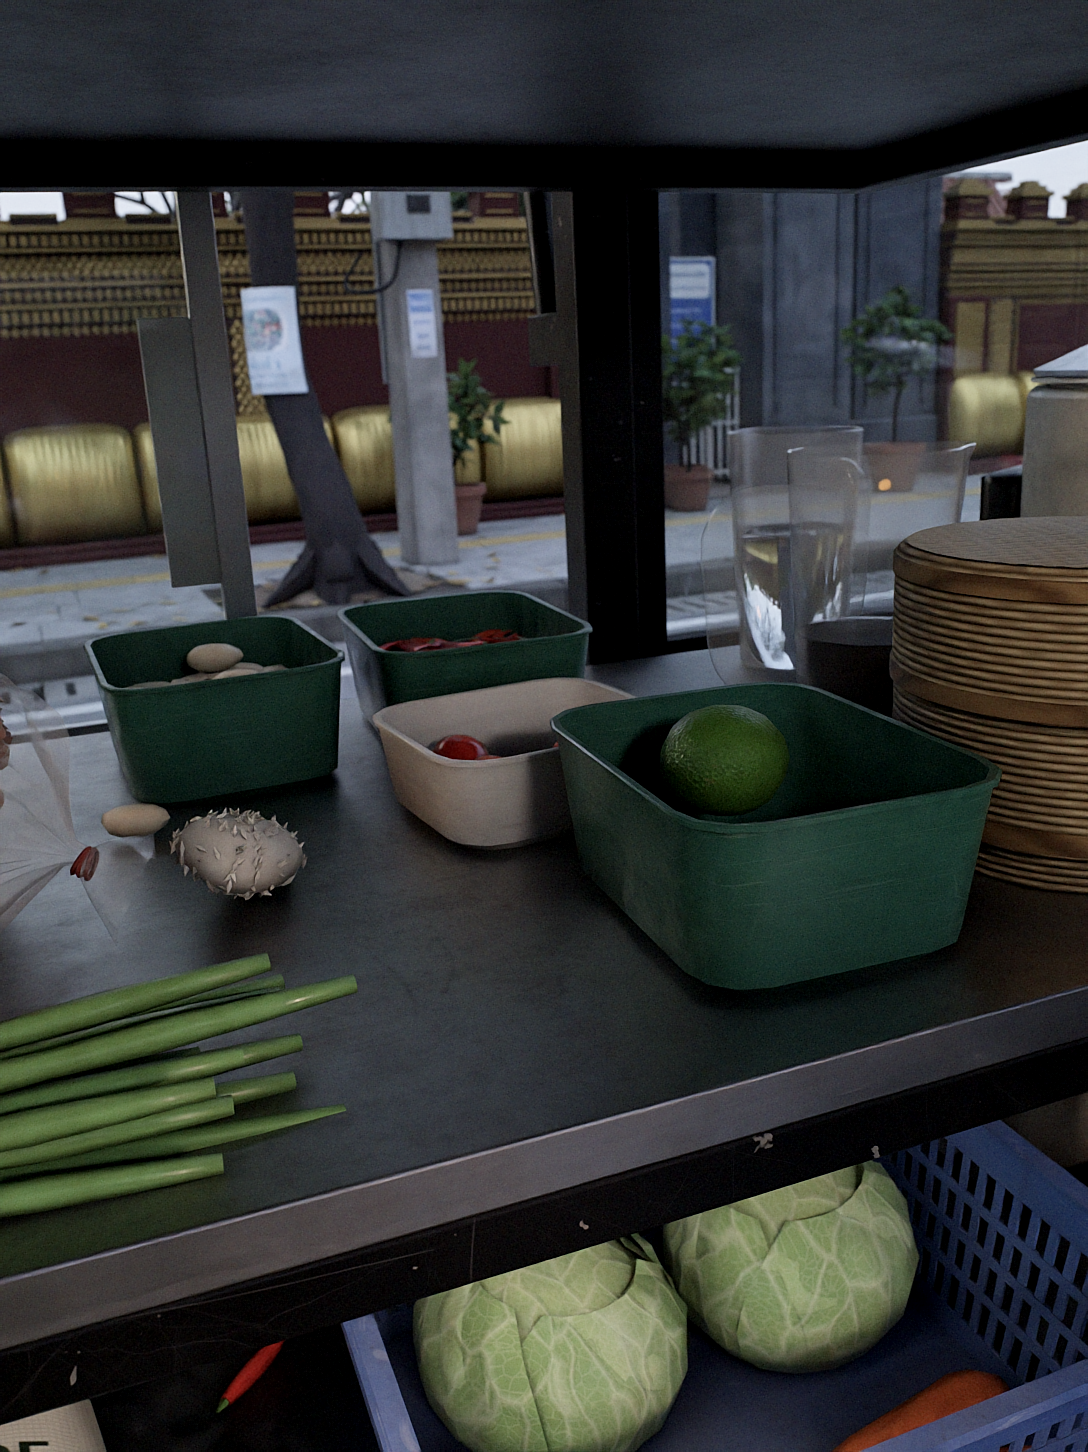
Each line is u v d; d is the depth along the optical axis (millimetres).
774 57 540
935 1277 771
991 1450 497
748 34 499
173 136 646
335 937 459
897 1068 376
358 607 758
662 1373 614
